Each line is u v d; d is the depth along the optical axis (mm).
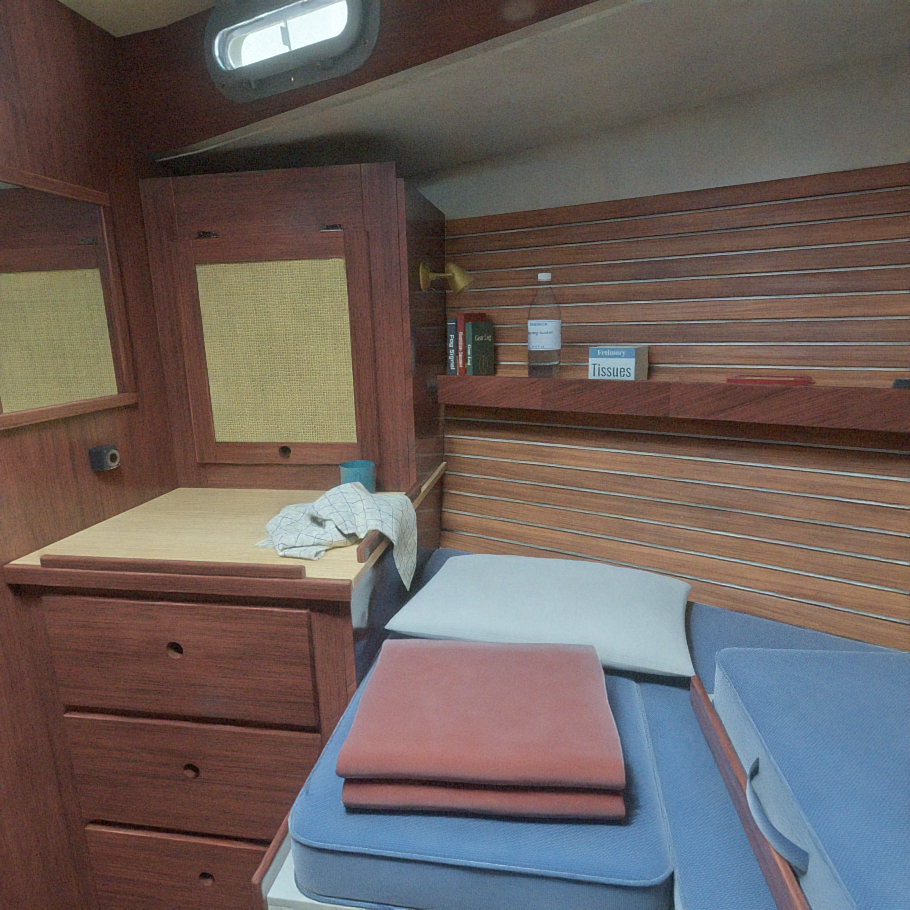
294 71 1202
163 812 1173
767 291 1390
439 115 1345
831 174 1309
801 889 638
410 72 1114
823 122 1315
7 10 1099
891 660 890
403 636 1217
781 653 916
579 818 757
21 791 1147
